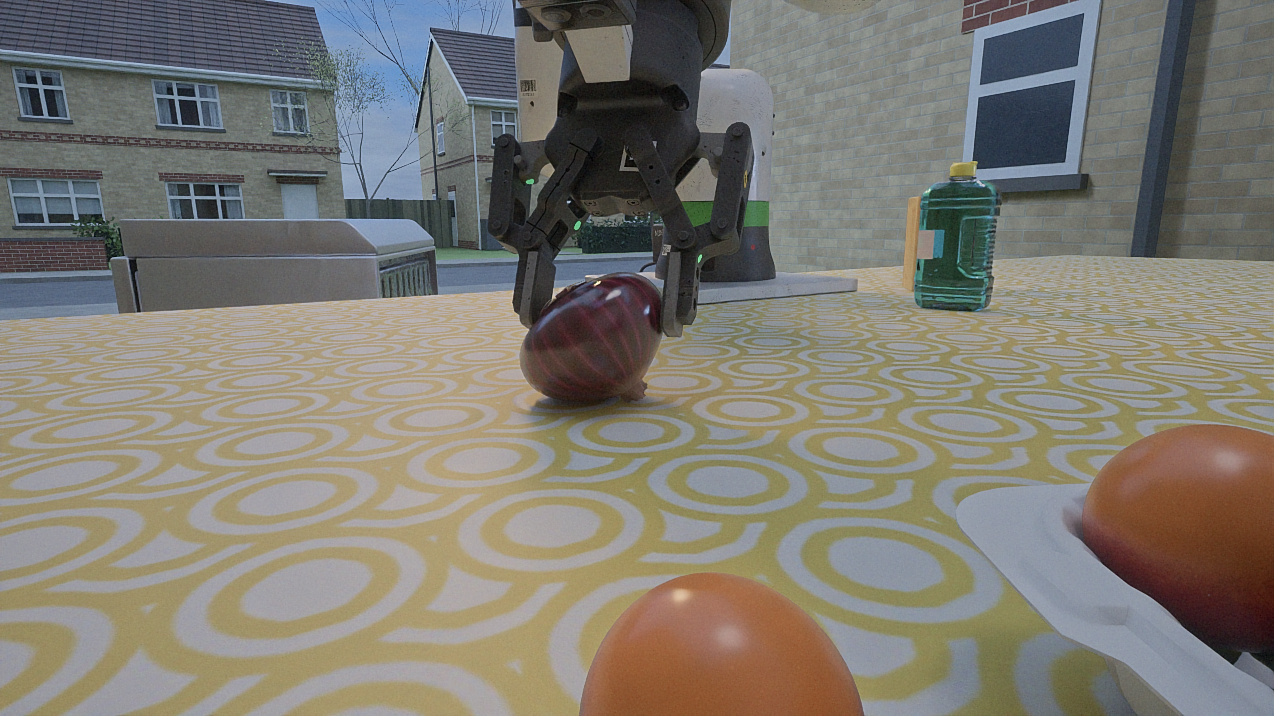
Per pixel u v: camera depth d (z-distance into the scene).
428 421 0.309
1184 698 0.084
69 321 0.636
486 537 0.195
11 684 0.137
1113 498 0.116
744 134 0.328
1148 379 0.378
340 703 0.129
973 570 0.176
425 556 0.185
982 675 0.136
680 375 0.396
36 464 0.261
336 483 0.237
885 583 0.169
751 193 0.806
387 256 1.807
